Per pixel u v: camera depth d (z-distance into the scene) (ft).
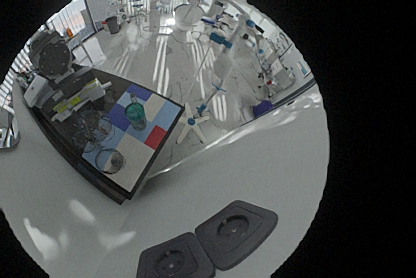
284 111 1.281
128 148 1.509
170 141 4.518
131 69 5.104
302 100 0.751
